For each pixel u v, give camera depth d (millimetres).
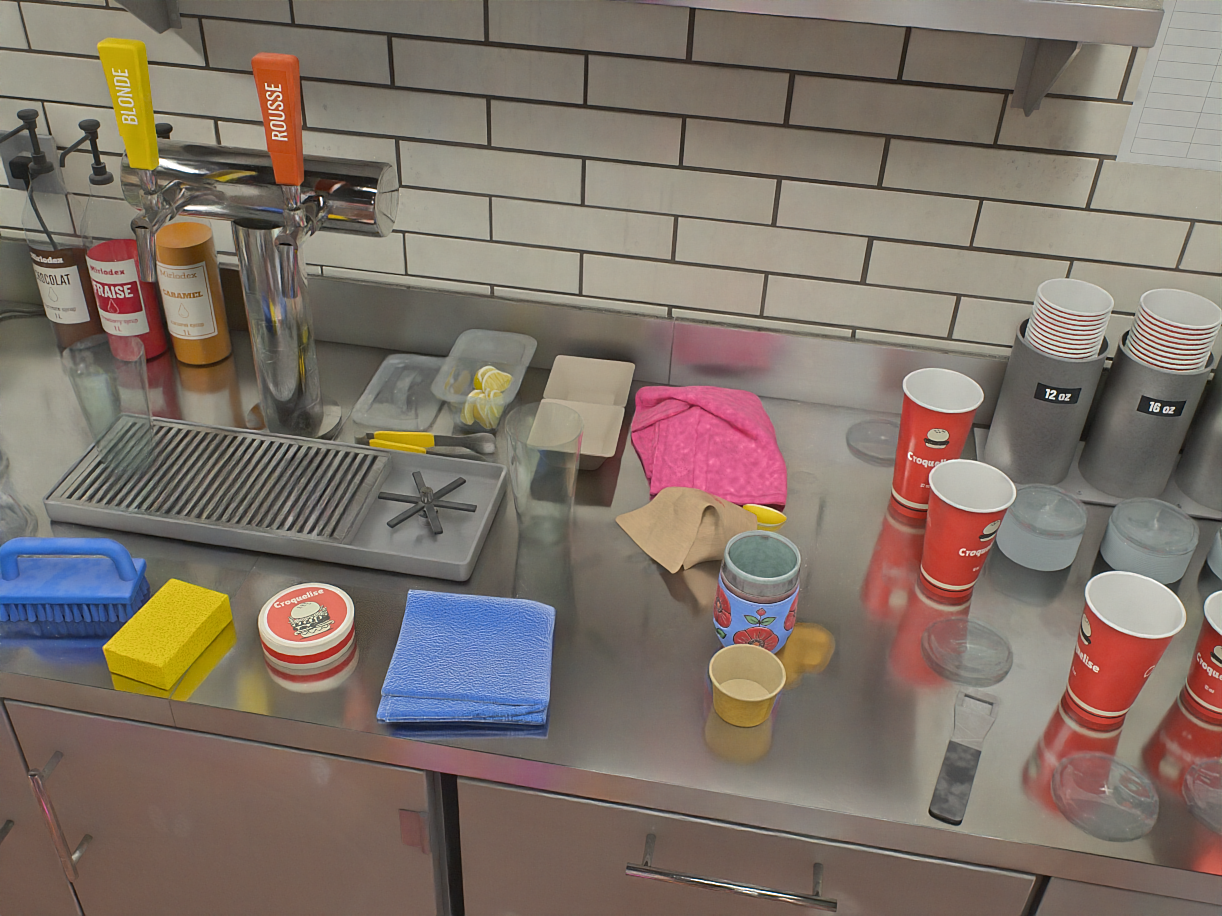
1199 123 1348
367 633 1249
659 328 1605
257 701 1169
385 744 1147
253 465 1429
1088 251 1462
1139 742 1166
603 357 1648
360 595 1294
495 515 1412
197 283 1578
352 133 1548
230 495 1381
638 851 1174
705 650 1246
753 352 1601
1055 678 1231
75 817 1317
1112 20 1091
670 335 1609
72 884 1409
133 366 1644
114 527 1359
